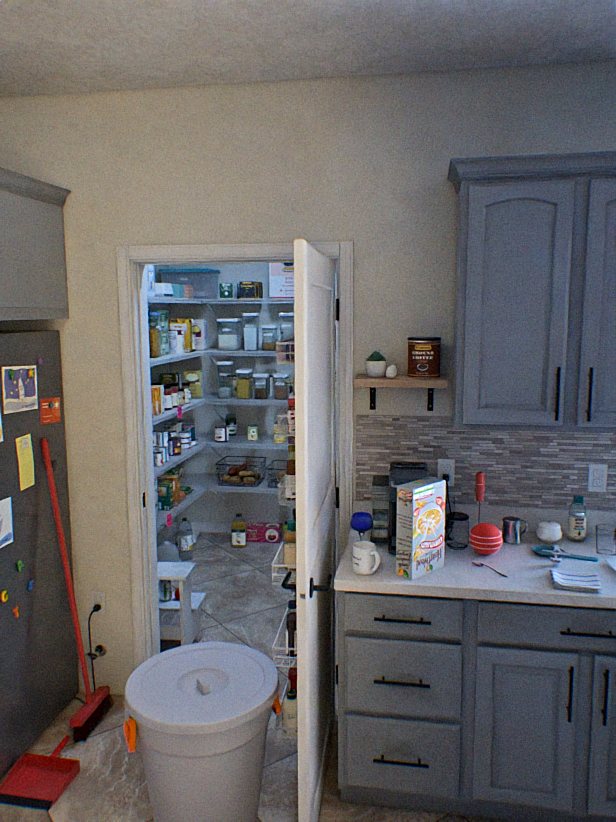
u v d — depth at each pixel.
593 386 2.391
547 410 2.432
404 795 2.423
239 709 2.205
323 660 2.617
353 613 2.336
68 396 3.089
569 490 2.770
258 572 4.756
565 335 2.386
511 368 2.430
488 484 2.822
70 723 2.887
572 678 2.204
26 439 2.748
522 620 2.241
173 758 2.191
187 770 2.194
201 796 2.221
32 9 2.088
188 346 4.791
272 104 2.757
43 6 2.067
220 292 4.936
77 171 2.933
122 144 2.884
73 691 3.178
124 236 2.939
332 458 2.793
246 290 4.898
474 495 2.835
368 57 2.488
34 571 2.836
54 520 2.981
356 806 2.525
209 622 4.003
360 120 2.709
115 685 3.259
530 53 2.463
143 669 2.453
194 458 5.556
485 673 2.288
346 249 2.772
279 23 2.190
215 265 5.301
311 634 2.167
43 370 2.872
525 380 2.428
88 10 2.094
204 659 2.536
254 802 2.373
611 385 2.382
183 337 4.691
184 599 3.476
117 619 3.207
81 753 2.836
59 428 3.007
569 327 2.397
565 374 2.421
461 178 2.382
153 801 2.319
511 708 2.291
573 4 2.072
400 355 2.812
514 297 2.394
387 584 2.288
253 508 5.531
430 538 2.360
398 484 2.506
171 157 2.856
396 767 2.390
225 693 2.314
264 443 5.438
